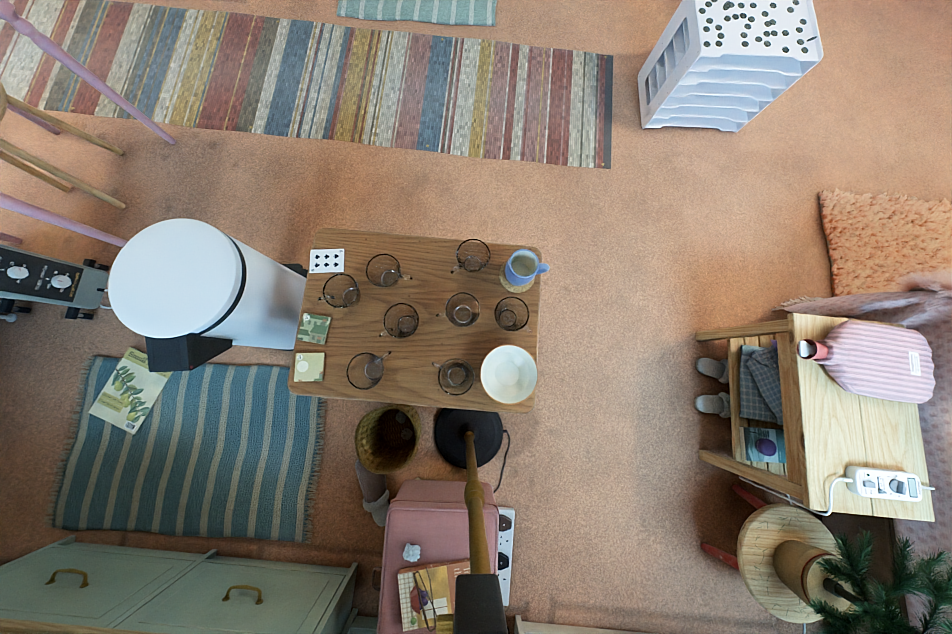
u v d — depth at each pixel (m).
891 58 1.728
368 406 1.332
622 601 1.226
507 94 1.619
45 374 1.321
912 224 1.508
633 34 1.712
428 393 0.847
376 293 0.892
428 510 0.949
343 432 1.311
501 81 1.632
